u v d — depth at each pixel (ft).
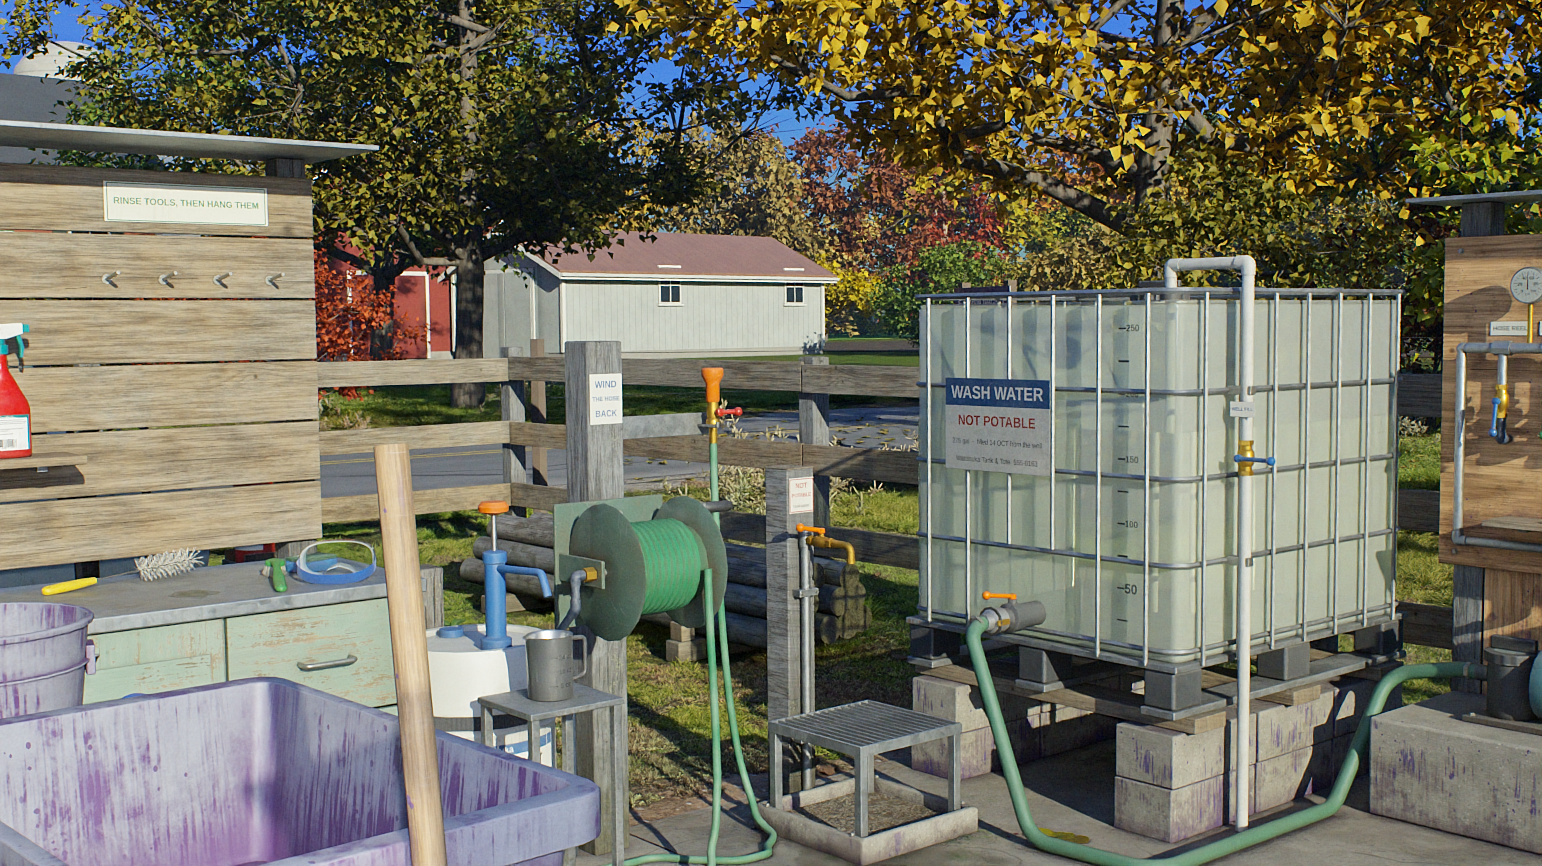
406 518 3.757
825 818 14.528
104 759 5.169
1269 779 14.987
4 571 16.011
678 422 14.277
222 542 11.876
